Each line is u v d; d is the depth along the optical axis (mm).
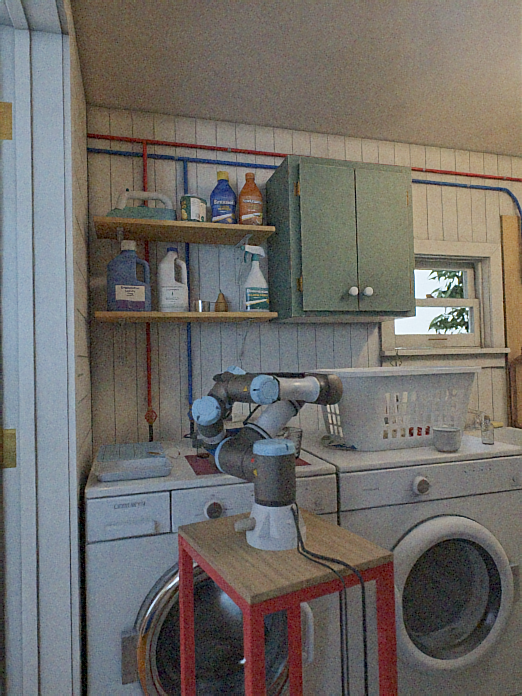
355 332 2206
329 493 1331
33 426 1071
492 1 1394
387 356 2234
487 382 2408
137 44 1544
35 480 1072
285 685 1234
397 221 1921
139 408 1921
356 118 2059
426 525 1392
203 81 1757
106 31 1479
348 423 1557
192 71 1695
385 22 1471
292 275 1805
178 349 1973
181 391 1971
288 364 2108
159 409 1946
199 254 2010
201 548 943
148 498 1192
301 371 2125
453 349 2298
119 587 1170
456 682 1434
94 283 1887
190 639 1053
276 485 945
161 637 1168
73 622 1097
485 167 2445
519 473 1519
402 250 1923
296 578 804
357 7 1404
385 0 1380
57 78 1118
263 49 1584
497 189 2443
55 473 1091
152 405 1936
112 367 1897
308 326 2141
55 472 1091
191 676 1051
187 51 1585
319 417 2142
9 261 1077
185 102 1897
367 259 1877
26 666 1052
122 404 1903
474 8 1421
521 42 1582
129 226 1711
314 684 1306
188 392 1966
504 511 1503
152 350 1943
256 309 1812
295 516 938
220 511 1222
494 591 1452
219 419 1027
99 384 1881
